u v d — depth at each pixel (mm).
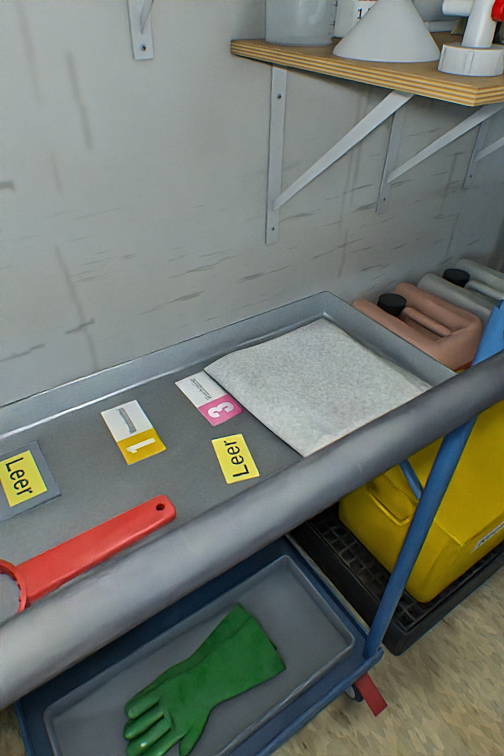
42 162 720
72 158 740
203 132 836
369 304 1233
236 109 847
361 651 950
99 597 194
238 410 542
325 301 687
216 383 575
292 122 925
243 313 1121
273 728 851
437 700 997
